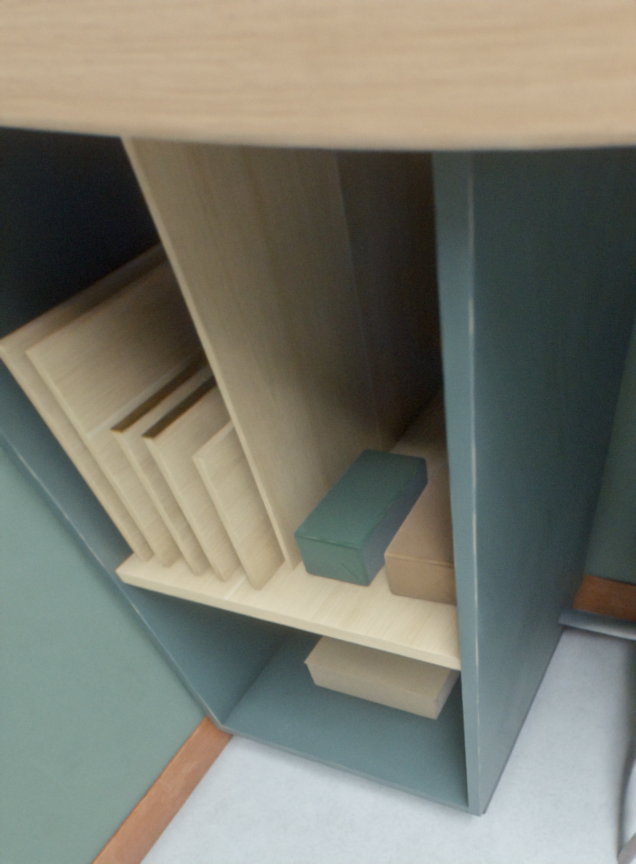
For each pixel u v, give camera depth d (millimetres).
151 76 274
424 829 1030
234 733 1065
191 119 280
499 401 409
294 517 685
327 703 1065
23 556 693
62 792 845
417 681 988
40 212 576
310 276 593
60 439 618
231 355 528
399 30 230
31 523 690
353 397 721
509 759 1094
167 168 434
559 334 493
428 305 823
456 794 937
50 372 551
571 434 661
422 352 847
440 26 225
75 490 672
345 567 671
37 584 717
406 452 844
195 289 478
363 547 642
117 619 839
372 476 707
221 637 982
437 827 1030
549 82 225
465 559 479
